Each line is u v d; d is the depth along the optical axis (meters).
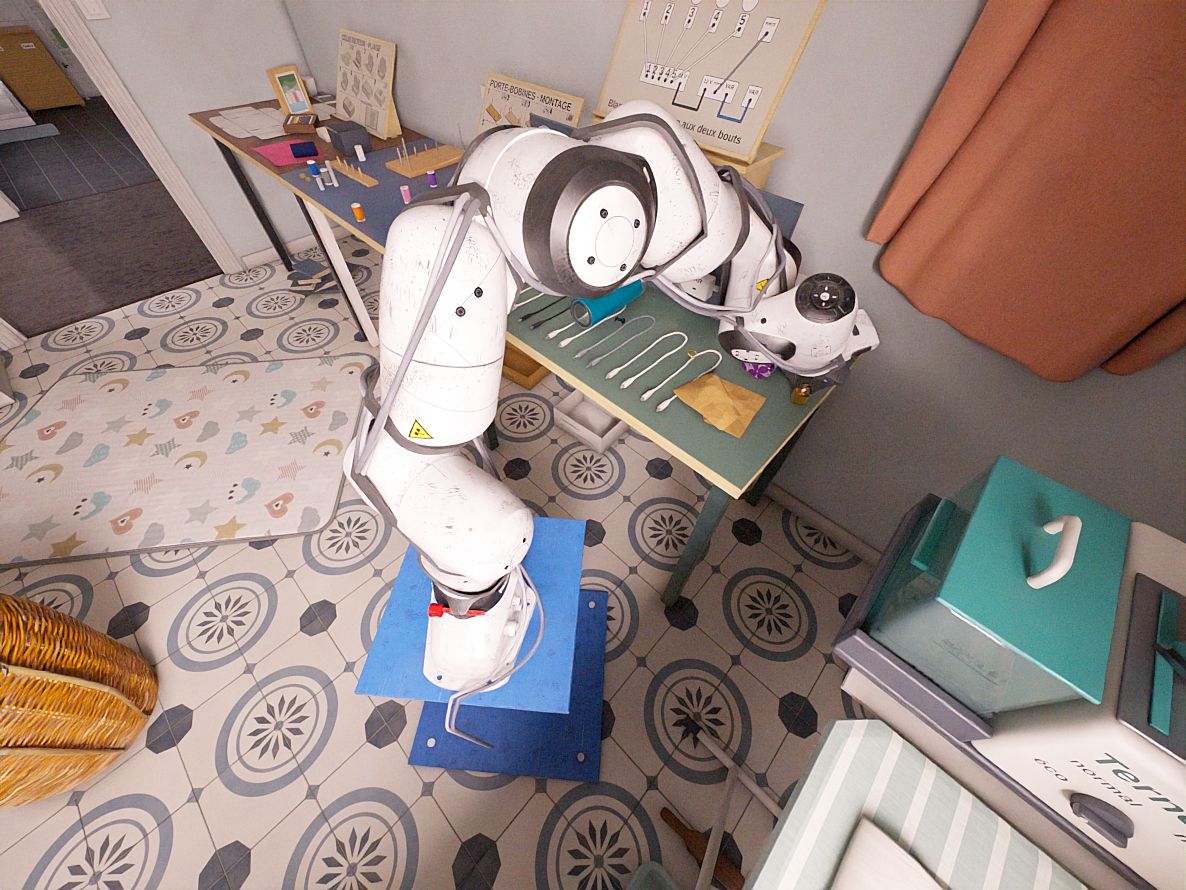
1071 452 0.920
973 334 0.862
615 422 1.848
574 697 1.190
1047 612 0.338
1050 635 0.327
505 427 1.823
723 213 0.421
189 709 1.160
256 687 1.196
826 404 1.260
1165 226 0.634
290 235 2.622
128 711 1.077
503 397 1.935
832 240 1.010
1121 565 0.365
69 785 1.014
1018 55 0.643
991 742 0.375
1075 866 0.365
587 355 0.953
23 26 4.085
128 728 1.085
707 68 0.883
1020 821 0.383
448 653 0.639
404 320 0.333
